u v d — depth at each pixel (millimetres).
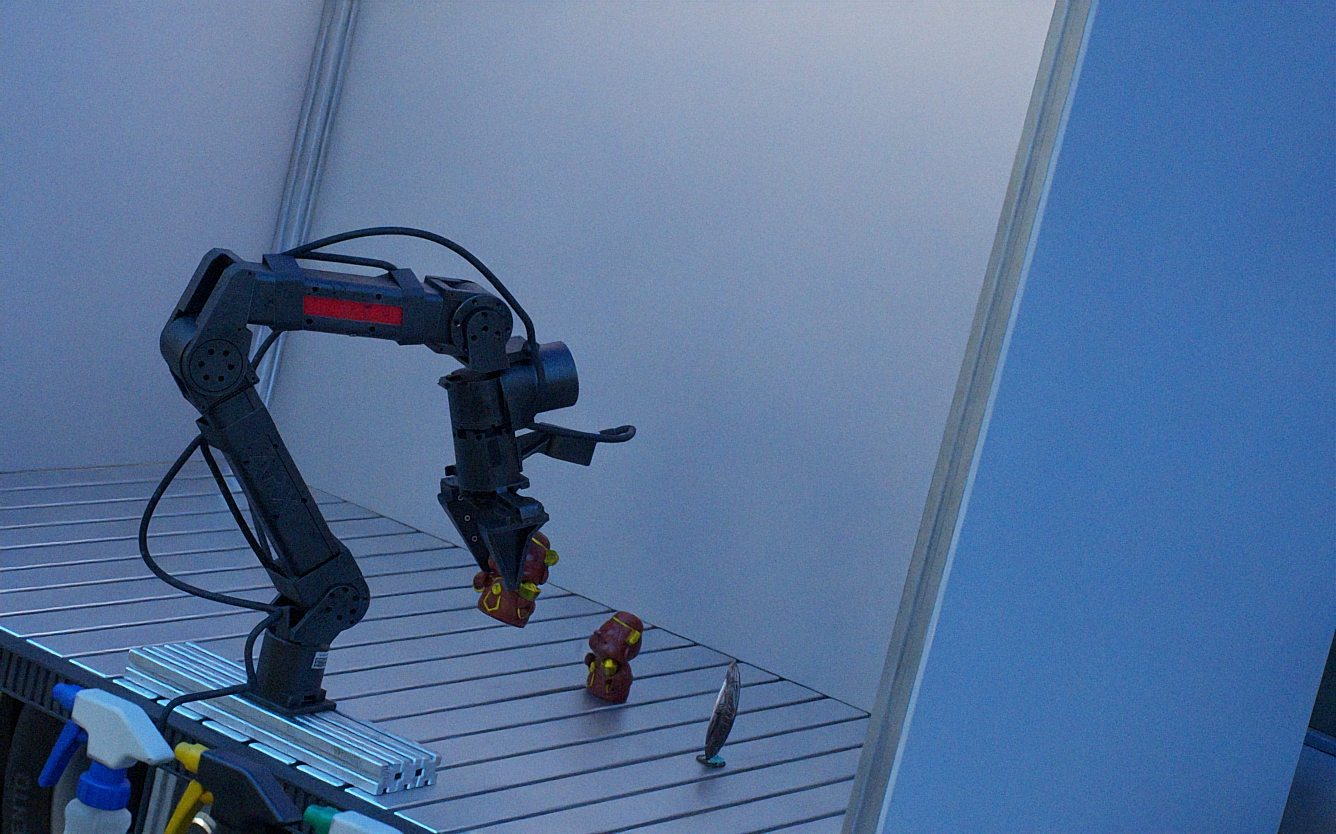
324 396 4108
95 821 2410
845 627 3682
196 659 3207
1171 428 2907
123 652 3280
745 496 3755
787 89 3714
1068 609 2851
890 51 3637
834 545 3689
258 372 4130
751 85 3742
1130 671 2989
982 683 2763
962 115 3587
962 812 2805
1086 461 2795
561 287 3898
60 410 3904
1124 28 2622
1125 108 2663
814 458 3702
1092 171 2650
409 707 3311
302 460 4130
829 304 3687
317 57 4067
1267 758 3309
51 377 3876
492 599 3171
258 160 4049
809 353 3703
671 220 3807
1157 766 3100
